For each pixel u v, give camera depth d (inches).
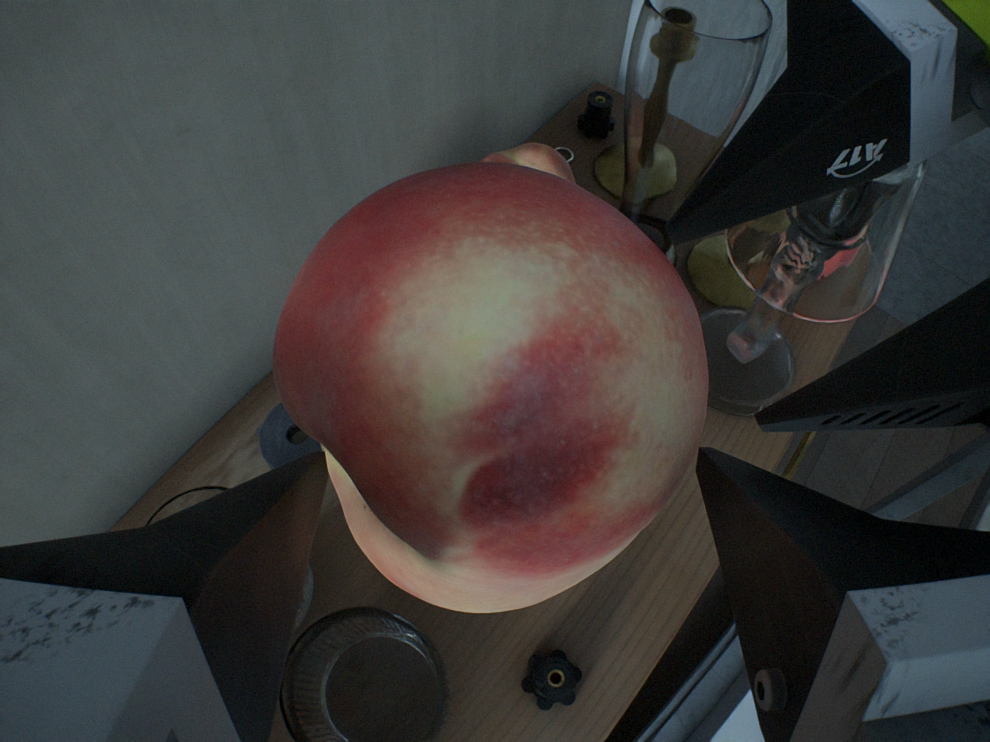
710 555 17.05
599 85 26.70
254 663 3.50
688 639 45.06
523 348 3.62
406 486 3.82
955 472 23.71
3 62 8.35
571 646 15.81
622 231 4.31
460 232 3.89
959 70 4.61
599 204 4.48
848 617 2.69
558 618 16.16
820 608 2.96
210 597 3.02
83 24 9.13
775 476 4.36
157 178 12.29
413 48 16.47
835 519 3.56
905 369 4.08
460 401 3.59
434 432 3.64
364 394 3.78
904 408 4.18
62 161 10.26
